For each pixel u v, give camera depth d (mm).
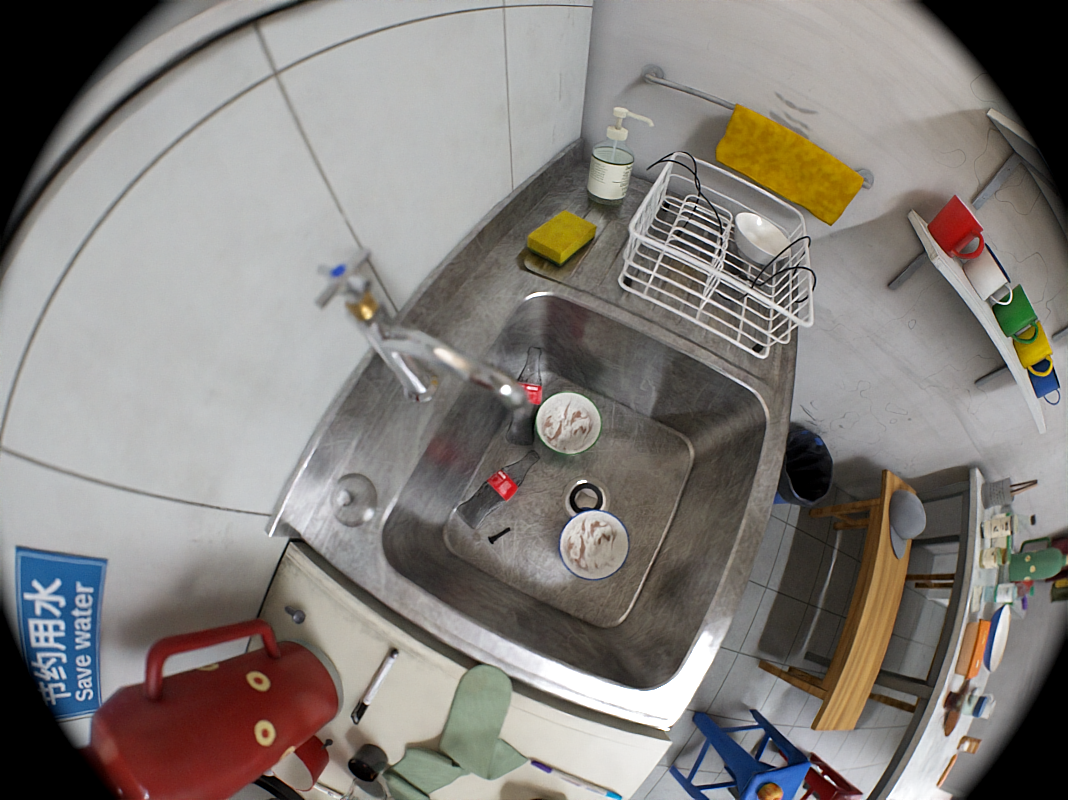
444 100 230
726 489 431
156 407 131
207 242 125
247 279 172
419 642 303
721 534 385
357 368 344
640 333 440
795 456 1063
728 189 502
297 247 201
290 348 247
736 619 1016
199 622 193
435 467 428
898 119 155
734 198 512
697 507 494
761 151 352
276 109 108
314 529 340
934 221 214
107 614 79
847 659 558
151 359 117
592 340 508
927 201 222
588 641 406
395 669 289
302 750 198
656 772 790
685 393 504
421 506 436
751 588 1055
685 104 383
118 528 104
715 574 349
